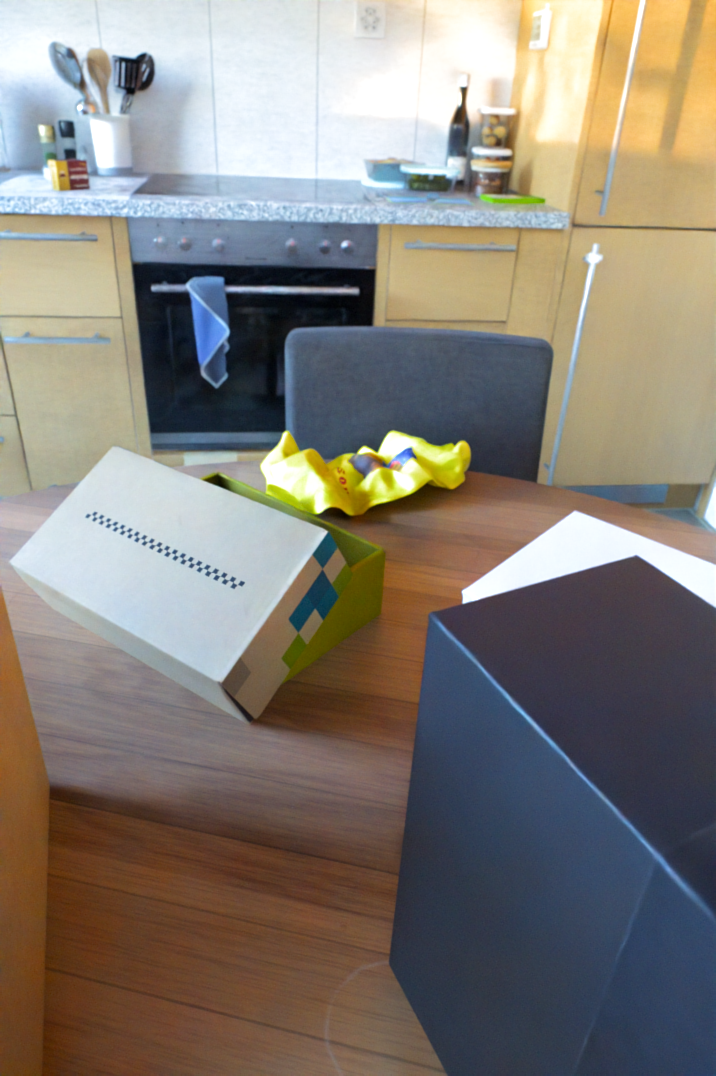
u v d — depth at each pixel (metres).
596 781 0.201
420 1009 0.348
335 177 2.291
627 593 0.278
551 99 1.931
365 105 2.203
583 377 2.091
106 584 0.530
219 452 2.087
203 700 0.531
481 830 0.260
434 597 0.652
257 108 2.174
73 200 1.686
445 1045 0.329
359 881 0.415
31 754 0.409
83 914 0.391
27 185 1.840
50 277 1.792
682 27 1.681
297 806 0.456
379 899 0.406
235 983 0.365
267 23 2.072
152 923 0.389
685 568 0.540
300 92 2.166
